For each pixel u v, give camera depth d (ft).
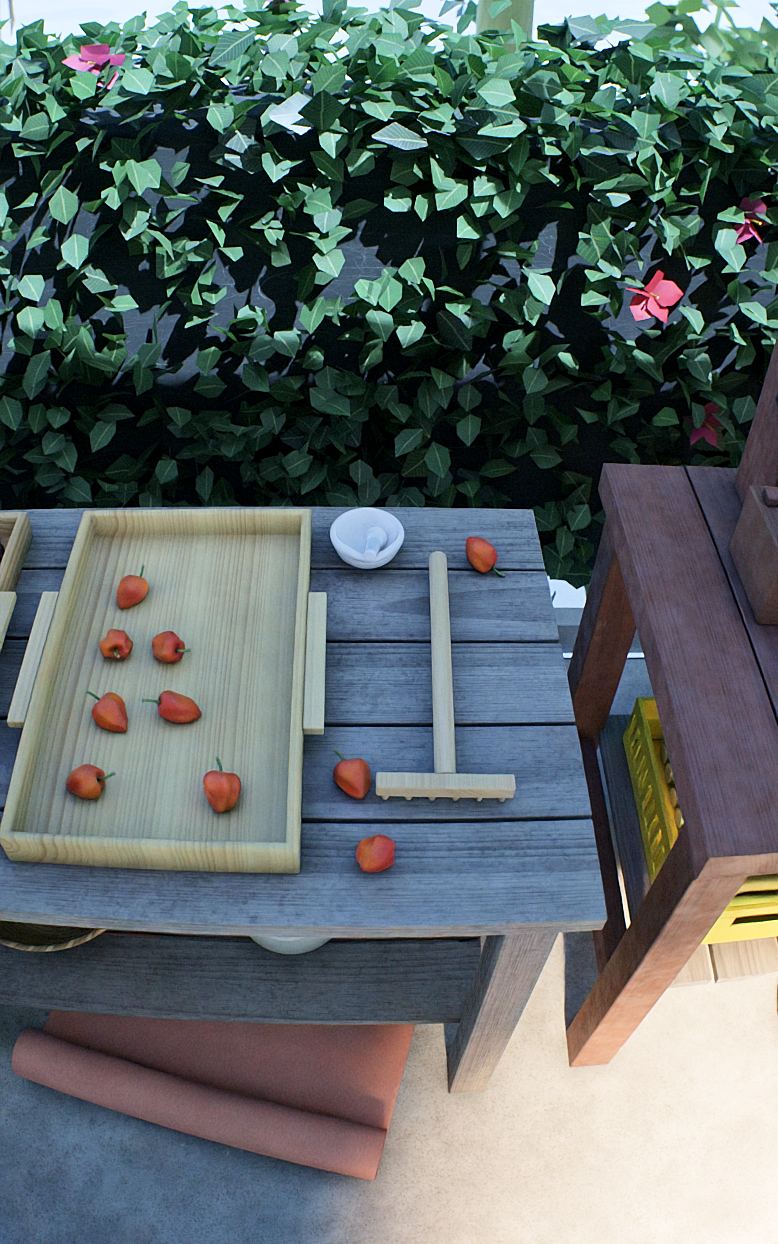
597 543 7.193
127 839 2.954
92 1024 4.947
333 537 3.974
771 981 5.216
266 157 4.674
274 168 4.706
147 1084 4.453
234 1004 4.470
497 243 5.427
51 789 3.207
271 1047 4.934
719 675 3.532
